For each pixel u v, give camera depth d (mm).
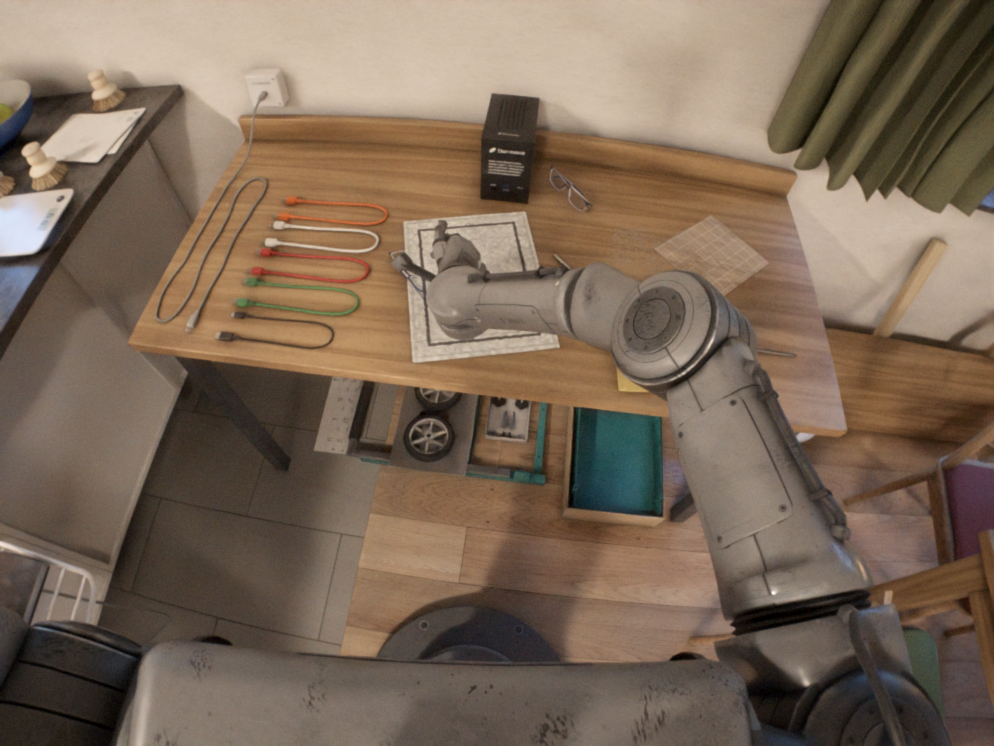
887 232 1172
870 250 1237
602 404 839
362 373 854
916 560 1414
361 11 915
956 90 659
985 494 1055
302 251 983
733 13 817
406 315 910
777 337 905
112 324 1229
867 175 864
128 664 230
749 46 865
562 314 475
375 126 1111
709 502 308
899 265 1257
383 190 1071
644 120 1055
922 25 622
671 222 1043
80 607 1151
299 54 1006
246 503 1496
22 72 1035
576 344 887
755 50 869
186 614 1325
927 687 845
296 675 185
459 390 861
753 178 1084
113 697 215
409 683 186
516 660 1262
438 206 1048
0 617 206
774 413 308
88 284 1112
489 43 953
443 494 1529
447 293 636
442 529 1477
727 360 335
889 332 1358
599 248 999
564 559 1441
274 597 1365
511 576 1416
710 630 1338
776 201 1095
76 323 1101
